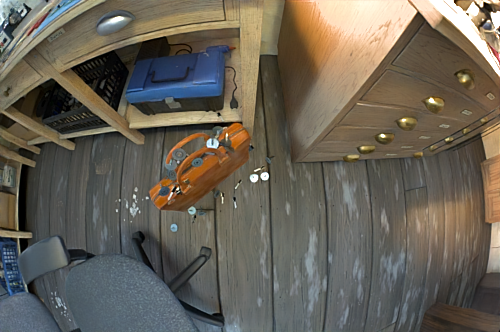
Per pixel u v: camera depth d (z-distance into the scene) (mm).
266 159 902
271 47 1035
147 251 783
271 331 679
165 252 787
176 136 941
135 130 837
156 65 652
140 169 893
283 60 886
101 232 793
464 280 614
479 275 571
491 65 83
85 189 852
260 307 721
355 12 246
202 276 762
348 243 803
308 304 720
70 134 765
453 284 633
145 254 717
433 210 829
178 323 304
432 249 755
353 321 671
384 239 799
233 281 758
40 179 851
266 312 713
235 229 826
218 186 877
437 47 150
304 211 849
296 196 868
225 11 288
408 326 597
